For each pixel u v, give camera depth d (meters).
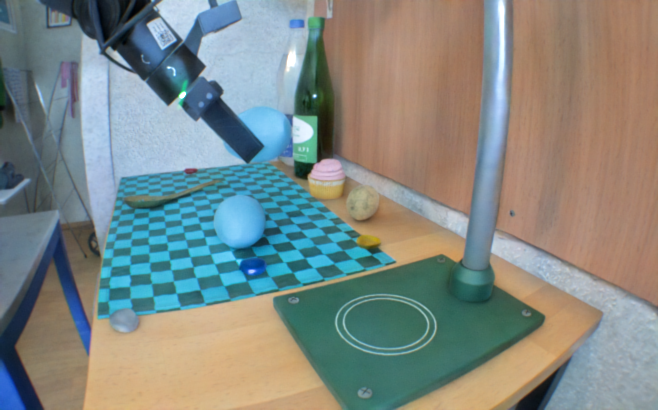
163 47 0.310
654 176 0.232
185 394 0.205
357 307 0.307
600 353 0.289
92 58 0.631
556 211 0.339
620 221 0.269
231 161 0.863
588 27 0.272
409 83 0.532
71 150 2.299
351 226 0.506
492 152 0.286
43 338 1.228
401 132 0.563
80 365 1.141
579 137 0.307
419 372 0.230
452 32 0.441
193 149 0.811
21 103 1.742
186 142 0.799
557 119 0.328
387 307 0.308
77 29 2.078
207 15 0.329
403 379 0.224
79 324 0.559
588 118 0.294
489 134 0.284
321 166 0.605
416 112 0.526
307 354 0.253
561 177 0.331
